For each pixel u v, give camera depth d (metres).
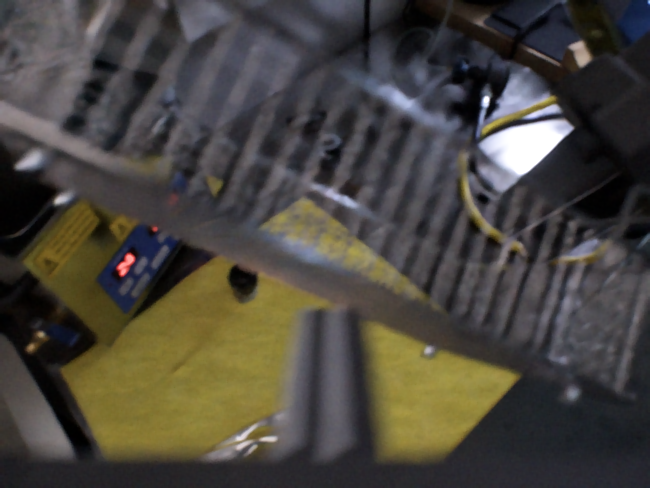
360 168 0.825
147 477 0.053
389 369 0.632
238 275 0.653
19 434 0.873
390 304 0.162
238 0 0.121
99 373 0.648
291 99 0.929
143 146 0.591
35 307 0.641
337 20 0.973
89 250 0.559
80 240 0.541
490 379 0.618
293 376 0.090
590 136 0.237
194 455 0.056
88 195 0.192
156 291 0.715
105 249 0.583
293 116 0.903
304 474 0.054
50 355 0.668
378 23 1.062
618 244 0.170
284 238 0.124
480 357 0.223
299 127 0.887
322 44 0.985
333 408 0.081
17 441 0.880
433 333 0.196
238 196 0.805
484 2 1.021
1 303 0.513
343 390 0.086
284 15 0.877
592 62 0.223
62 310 0.585
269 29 0.124
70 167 0.134
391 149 0.846
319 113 0.878
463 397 0.608
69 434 0.800
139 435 0.602
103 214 0.562
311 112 0.907
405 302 0.137
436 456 0.056
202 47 0.803
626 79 0.209
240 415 0.609
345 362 0.095
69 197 0.190
